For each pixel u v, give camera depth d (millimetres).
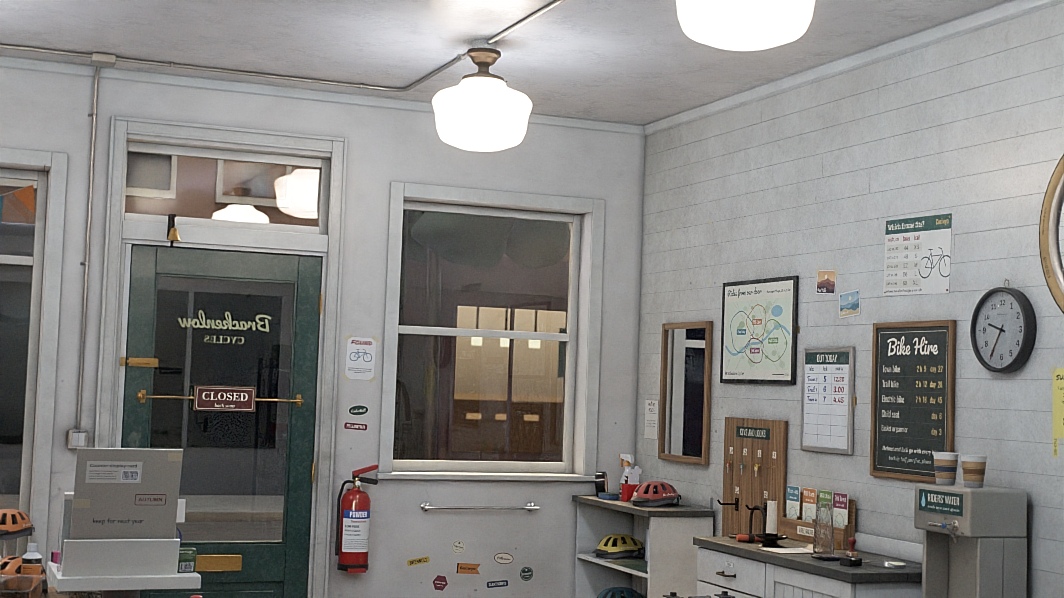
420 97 7597
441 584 7671
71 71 7094
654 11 5709
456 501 7719
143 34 6419
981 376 5467
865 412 6128
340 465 7504
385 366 7592
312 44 6484
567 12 5770
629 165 8154
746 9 4080
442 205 7901
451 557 7698
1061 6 5186
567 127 8029
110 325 7110
